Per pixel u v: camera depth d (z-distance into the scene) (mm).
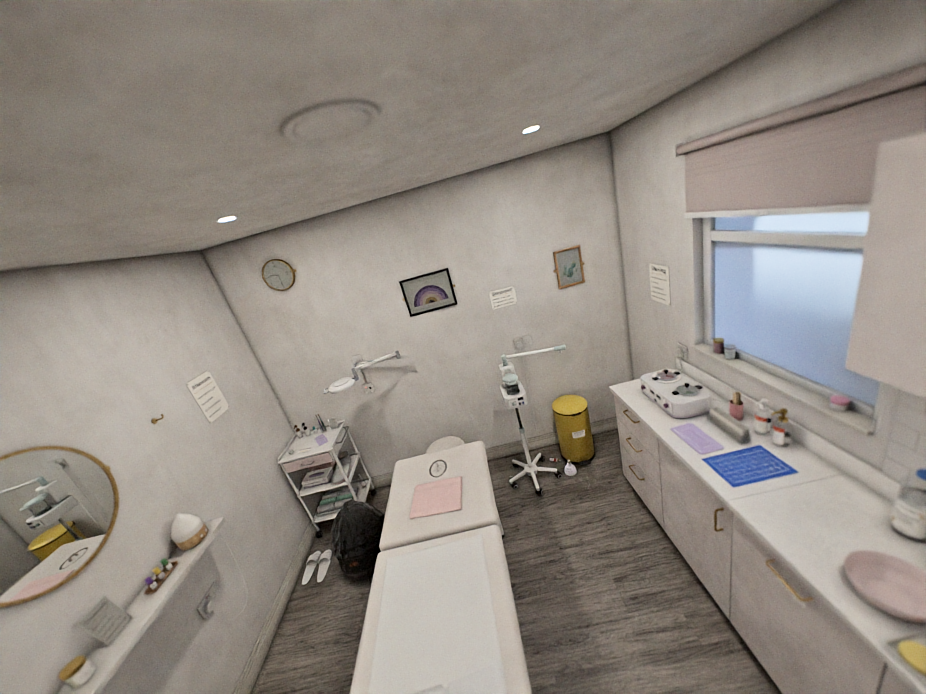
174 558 1687
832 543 1113
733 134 1360
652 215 2111
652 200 2072
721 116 1457
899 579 973
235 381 2484
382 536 1826
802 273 1373
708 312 1926
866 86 931
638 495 2451
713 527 1524
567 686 1610
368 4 447
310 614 2273
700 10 766
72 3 330
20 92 427
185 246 2096
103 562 1440
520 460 3103
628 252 2511
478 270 2621
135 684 1439
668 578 1915
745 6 817
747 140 1354
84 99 475
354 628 2114
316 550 2762
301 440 2850
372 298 2661
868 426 1210
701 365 2024
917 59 865
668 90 1542
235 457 2297
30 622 1193
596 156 2384
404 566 1622
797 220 1338
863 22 945
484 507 1821
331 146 981
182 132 649
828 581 1025
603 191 2464
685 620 1722
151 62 440
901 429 1100
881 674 910
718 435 1653
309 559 2642
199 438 2060
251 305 2640
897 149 742
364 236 2501
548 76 913
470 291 2674
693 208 1729
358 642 2033
